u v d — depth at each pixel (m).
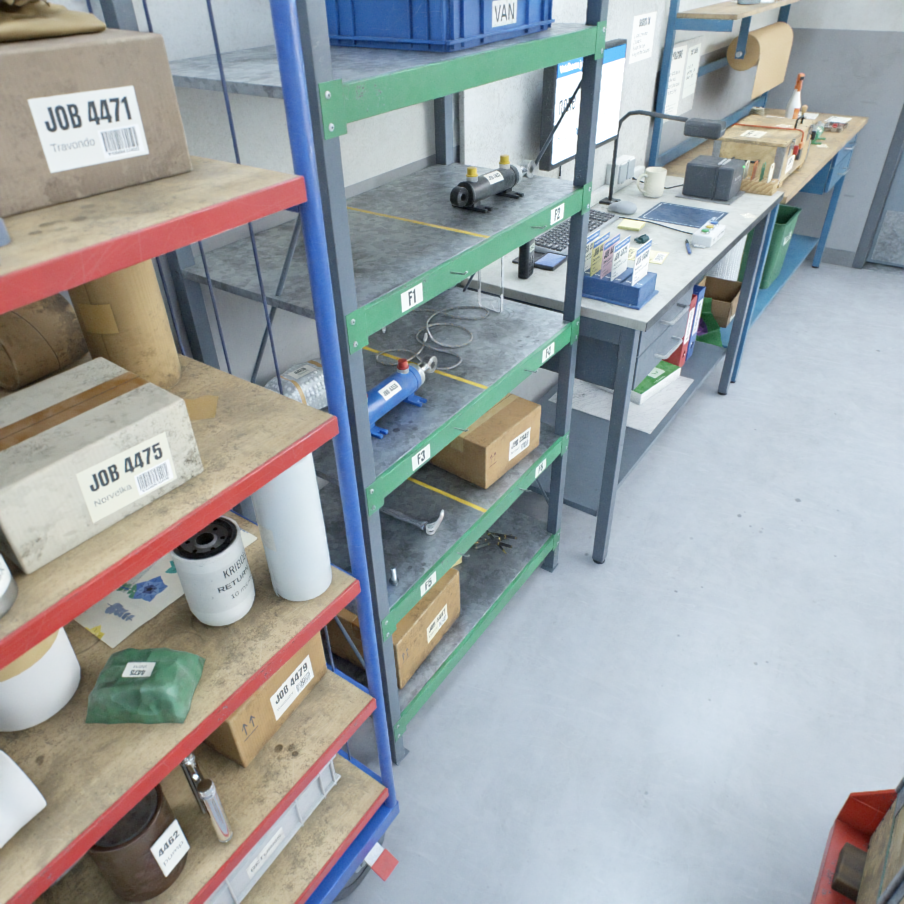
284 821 1.332
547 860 1.669
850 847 1.476
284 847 1.358
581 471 2.511
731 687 2.037
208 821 1.101
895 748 1.874
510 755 1.884
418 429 1.500
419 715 1.988
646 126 2.930
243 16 1.313
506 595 2.139
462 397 1.600
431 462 2.013
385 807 1.507
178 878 1.035
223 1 1.271
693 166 2.685
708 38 3.272
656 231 2.452
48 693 0.892
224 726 1.111
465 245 1.391
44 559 0.707
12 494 0.659
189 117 1.289
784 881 1.619
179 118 0.738
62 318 0.988
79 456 0.699
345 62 1.143
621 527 2.595
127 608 1.057
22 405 0.770
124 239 0.605
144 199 0.692
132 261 0.618
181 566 0.952
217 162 0.802
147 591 1.086
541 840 1.706
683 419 3.157
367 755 1.894
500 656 2.144
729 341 3.164
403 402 1.589
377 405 1.472
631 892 1.609
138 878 0.976
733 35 3.538
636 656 2.132
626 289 1.943
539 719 1.969
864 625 2.205
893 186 4.280
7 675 0.840
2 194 0.643
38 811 0.788
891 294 4.168
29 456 0.692
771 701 1.997
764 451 2.950
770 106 4.332
